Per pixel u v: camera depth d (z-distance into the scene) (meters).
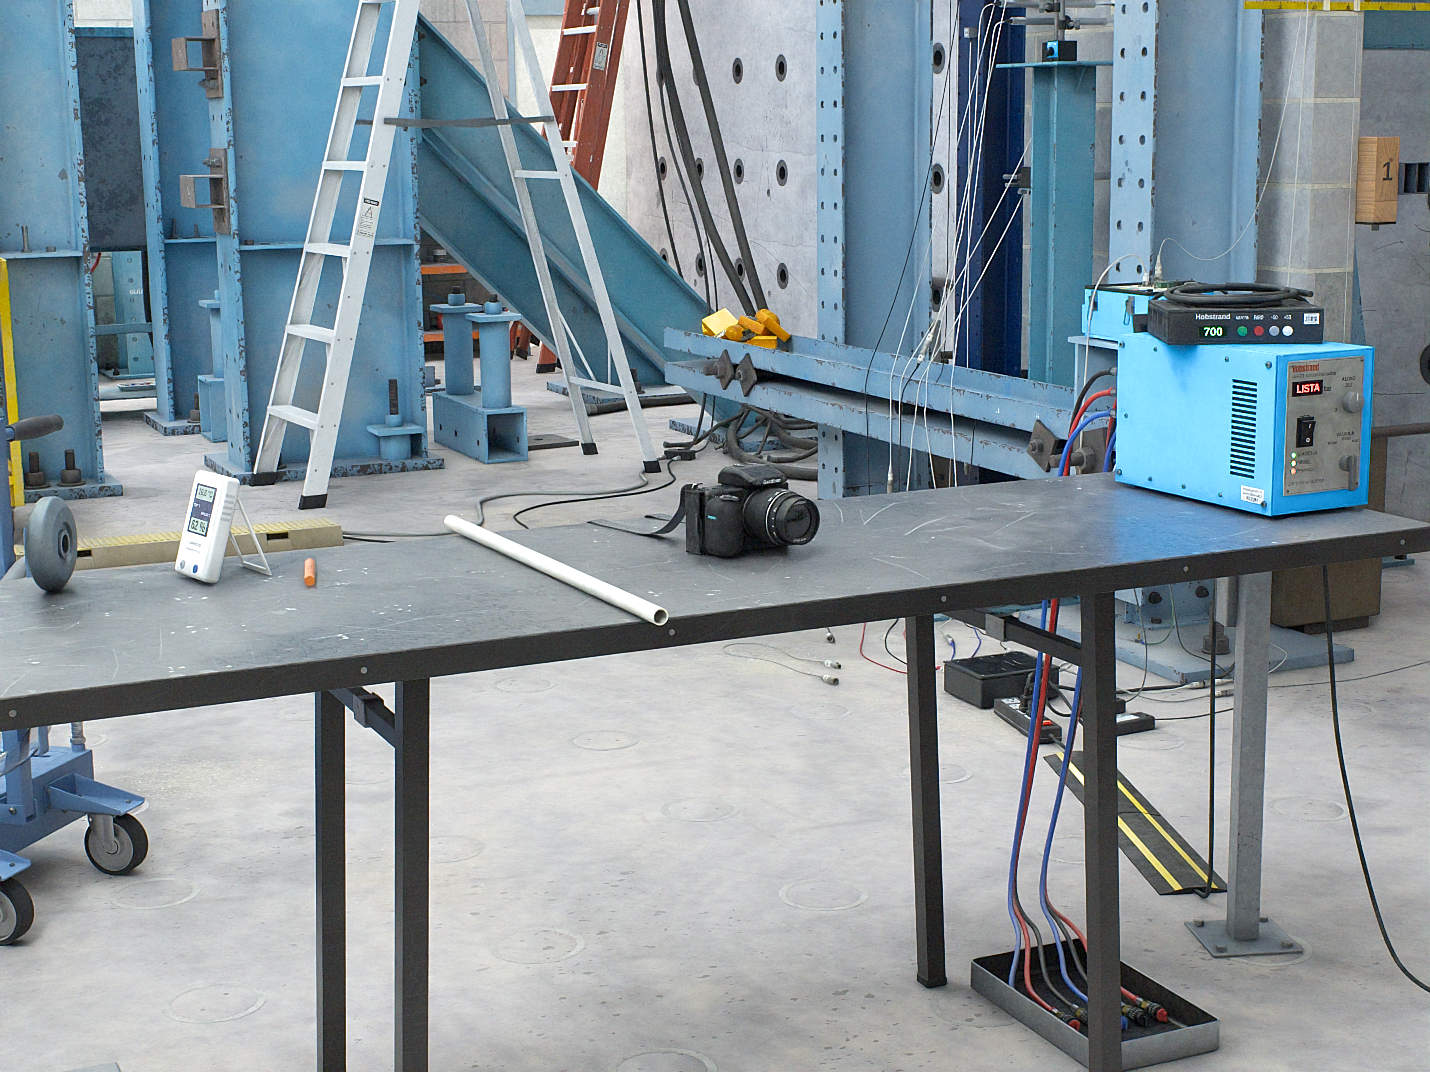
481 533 2.722
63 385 7.491
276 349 7.777
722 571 2.551
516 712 4.646
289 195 7.705
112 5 10.920
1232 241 5.170
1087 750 2.677
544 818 3.936
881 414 5.748
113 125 9.159
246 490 7.518
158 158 8.817
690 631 2.334
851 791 4.069
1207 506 2.929
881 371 6.201
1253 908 3.287
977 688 4.613
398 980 2.375
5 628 2.309
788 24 10.209
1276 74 5.135
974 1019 3.033
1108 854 2.692
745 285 10.911
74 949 3.339
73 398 7.512
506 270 9.658
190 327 9.119
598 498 7.248
